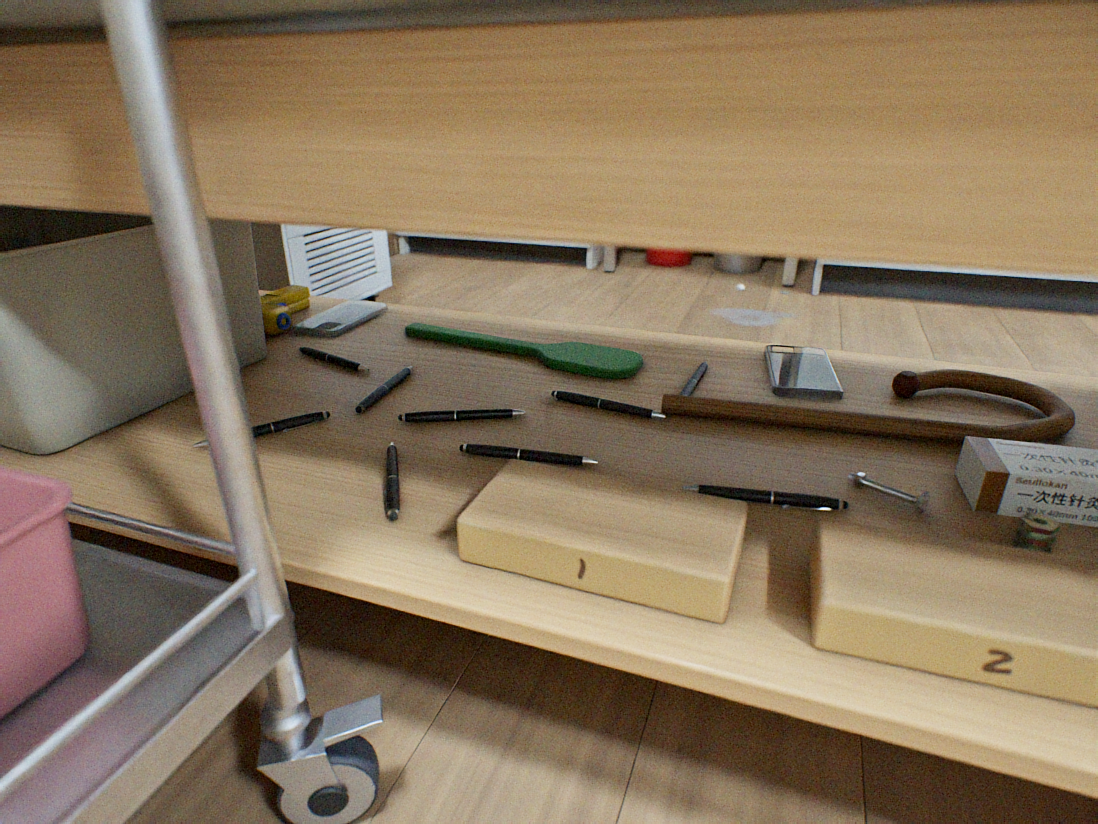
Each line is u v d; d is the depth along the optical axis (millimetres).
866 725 398
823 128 284
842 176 288
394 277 2098
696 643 444
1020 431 671
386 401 795
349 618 740
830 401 784
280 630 445
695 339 982
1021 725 385
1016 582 435
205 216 346
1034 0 246
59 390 672
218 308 360
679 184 312
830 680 415
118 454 684
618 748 591
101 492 619
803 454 671
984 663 404
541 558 491
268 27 403
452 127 339
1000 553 462
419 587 497
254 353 902
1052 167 262
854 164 285
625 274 2107
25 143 443
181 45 374
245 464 396
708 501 523
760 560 521
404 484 627
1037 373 855
